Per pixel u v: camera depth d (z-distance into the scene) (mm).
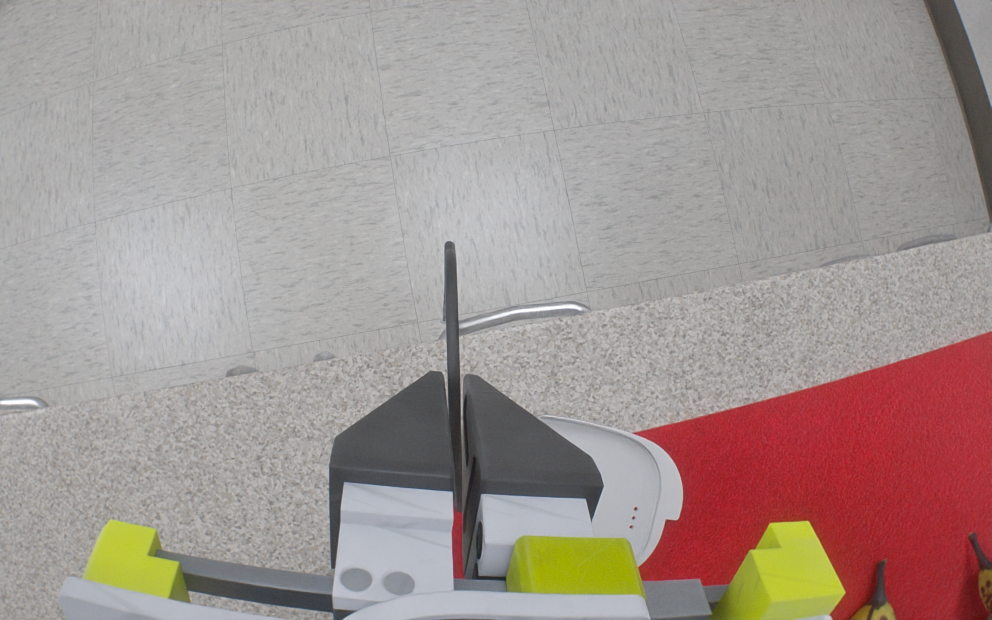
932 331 332
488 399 180
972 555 323
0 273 1116
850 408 319
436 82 1243
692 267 1266
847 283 328
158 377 1144
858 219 1317
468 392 185
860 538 315
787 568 131
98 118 1165
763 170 1300
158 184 1171
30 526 272
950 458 325
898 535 318
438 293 1213
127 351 1140
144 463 284
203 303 1165
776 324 321
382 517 130
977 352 332
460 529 295
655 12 1304
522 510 138
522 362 307
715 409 315
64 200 1145
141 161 1170
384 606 108
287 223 1193
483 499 139
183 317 1158
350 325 1192
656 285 1256
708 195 1282
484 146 1243
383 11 1244
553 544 123
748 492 310
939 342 332
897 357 328
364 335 1193
